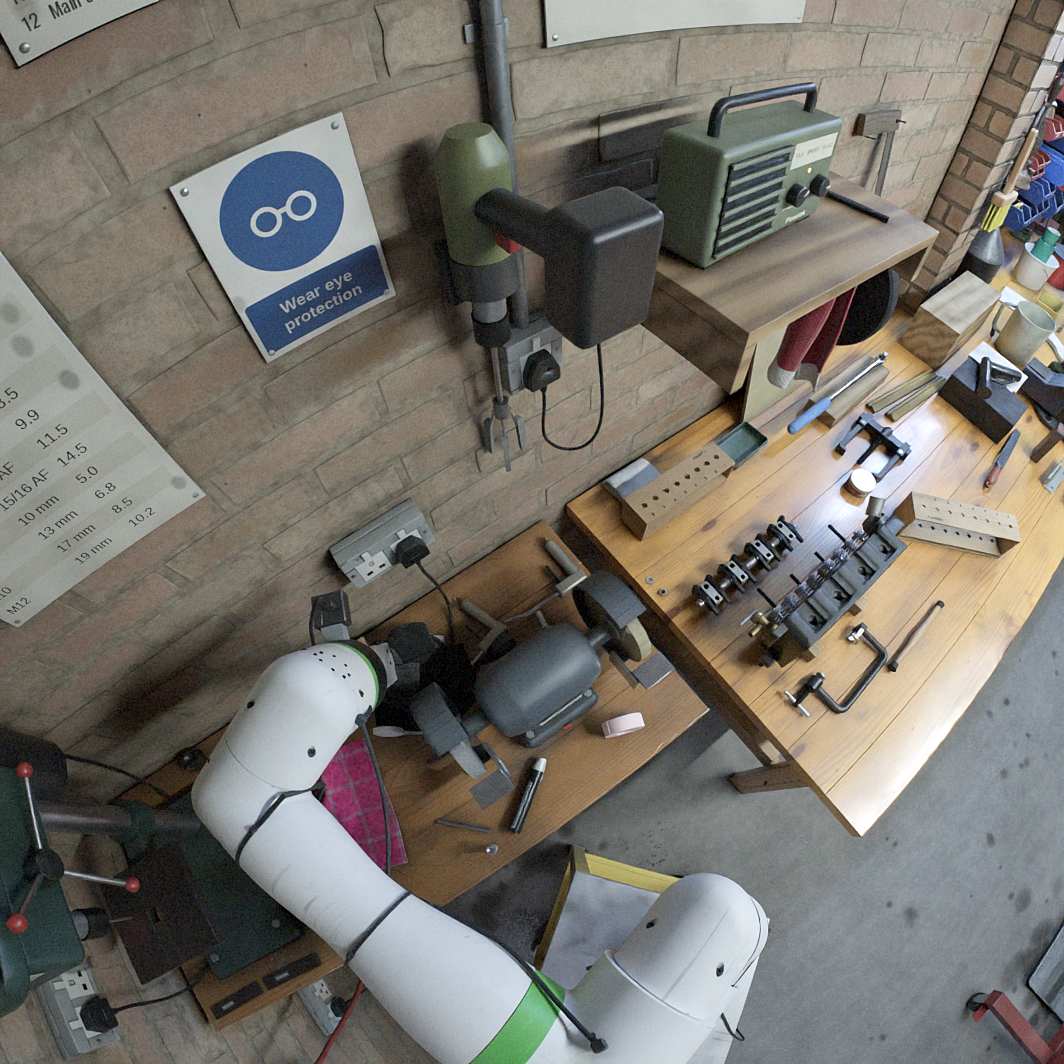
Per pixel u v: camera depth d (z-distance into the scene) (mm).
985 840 1425
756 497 1130
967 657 925
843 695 913
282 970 704
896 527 925
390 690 855
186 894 590
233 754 432
